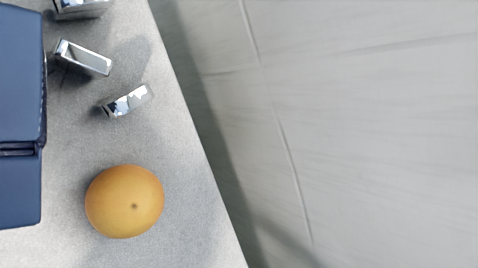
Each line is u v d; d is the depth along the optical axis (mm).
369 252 453
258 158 572
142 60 301
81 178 277
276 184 564
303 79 401
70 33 262
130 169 257
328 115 395
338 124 389
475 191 297
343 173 421
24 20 123
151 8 633
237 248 396
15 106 124
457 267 350
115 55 285
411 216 368
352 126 374
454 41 256
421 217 358
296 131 456
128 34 291
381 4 287
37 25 126
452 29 254
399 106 317
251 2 411
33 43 126
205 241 365
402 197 365
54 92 259
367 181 395
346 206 447
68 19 251
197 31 541
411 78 296
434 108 291
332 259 534
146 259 322
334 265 537
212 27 502
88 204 243
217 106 602
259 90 481
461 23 247
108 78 284
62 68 255
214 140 678
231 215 795
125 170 254
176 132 329
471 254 330
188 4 525
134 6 292
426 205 345
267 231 678
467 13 242
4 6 120
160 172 323
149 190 251
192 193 348
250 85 493
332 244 514
